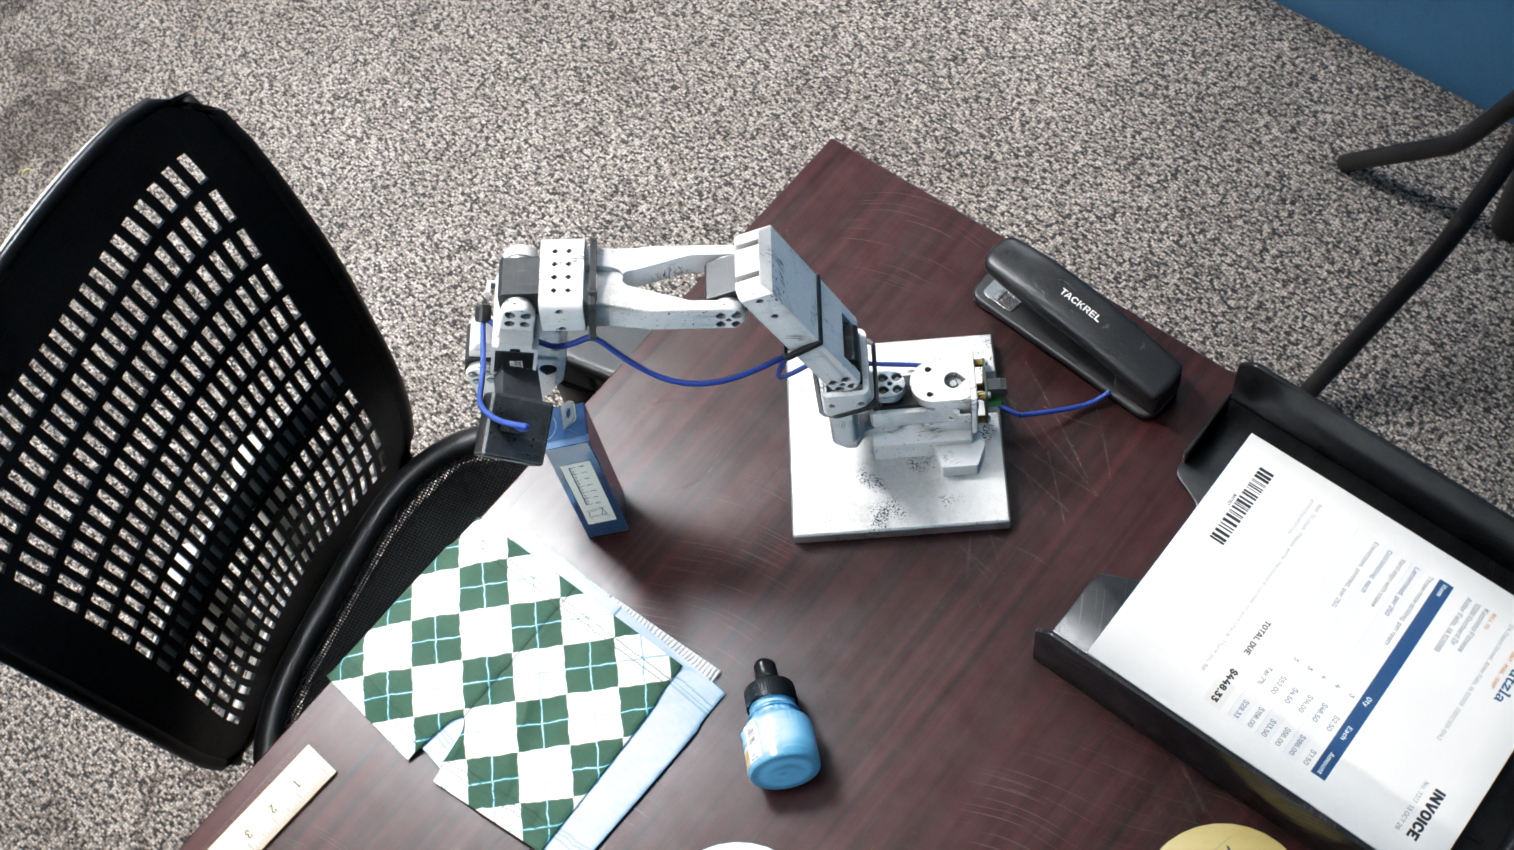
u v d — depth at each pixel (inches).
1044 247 88.03
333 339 61.68
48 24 105.88
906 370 51.12
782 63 95.90
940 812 46.06
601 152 94.70
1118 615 47.50
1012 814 45.76
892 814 46.21
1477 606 46.14
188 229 96.33
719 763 47.54
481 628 50.10
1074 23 94.52
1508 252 84.25
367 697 49.61
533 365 44.47
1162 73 92.15
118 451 54.37
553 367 46.08
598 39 98.56
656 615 49.85
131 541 87.35
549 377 46.22
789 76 95.40
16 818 81.03
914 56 94.89
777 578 49.87
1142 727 45.87
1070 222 88.51
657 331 54.30
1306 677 45.96
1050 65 93.38
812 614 49.21
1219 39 92.73
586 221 92.67
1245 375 48.78
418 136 97.06
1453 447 79.85
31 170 100.15
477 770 48.12
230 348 57.47
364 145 97.32
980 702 47.33
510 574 50.78
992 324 52.78
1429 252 73.65
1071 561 48.87
